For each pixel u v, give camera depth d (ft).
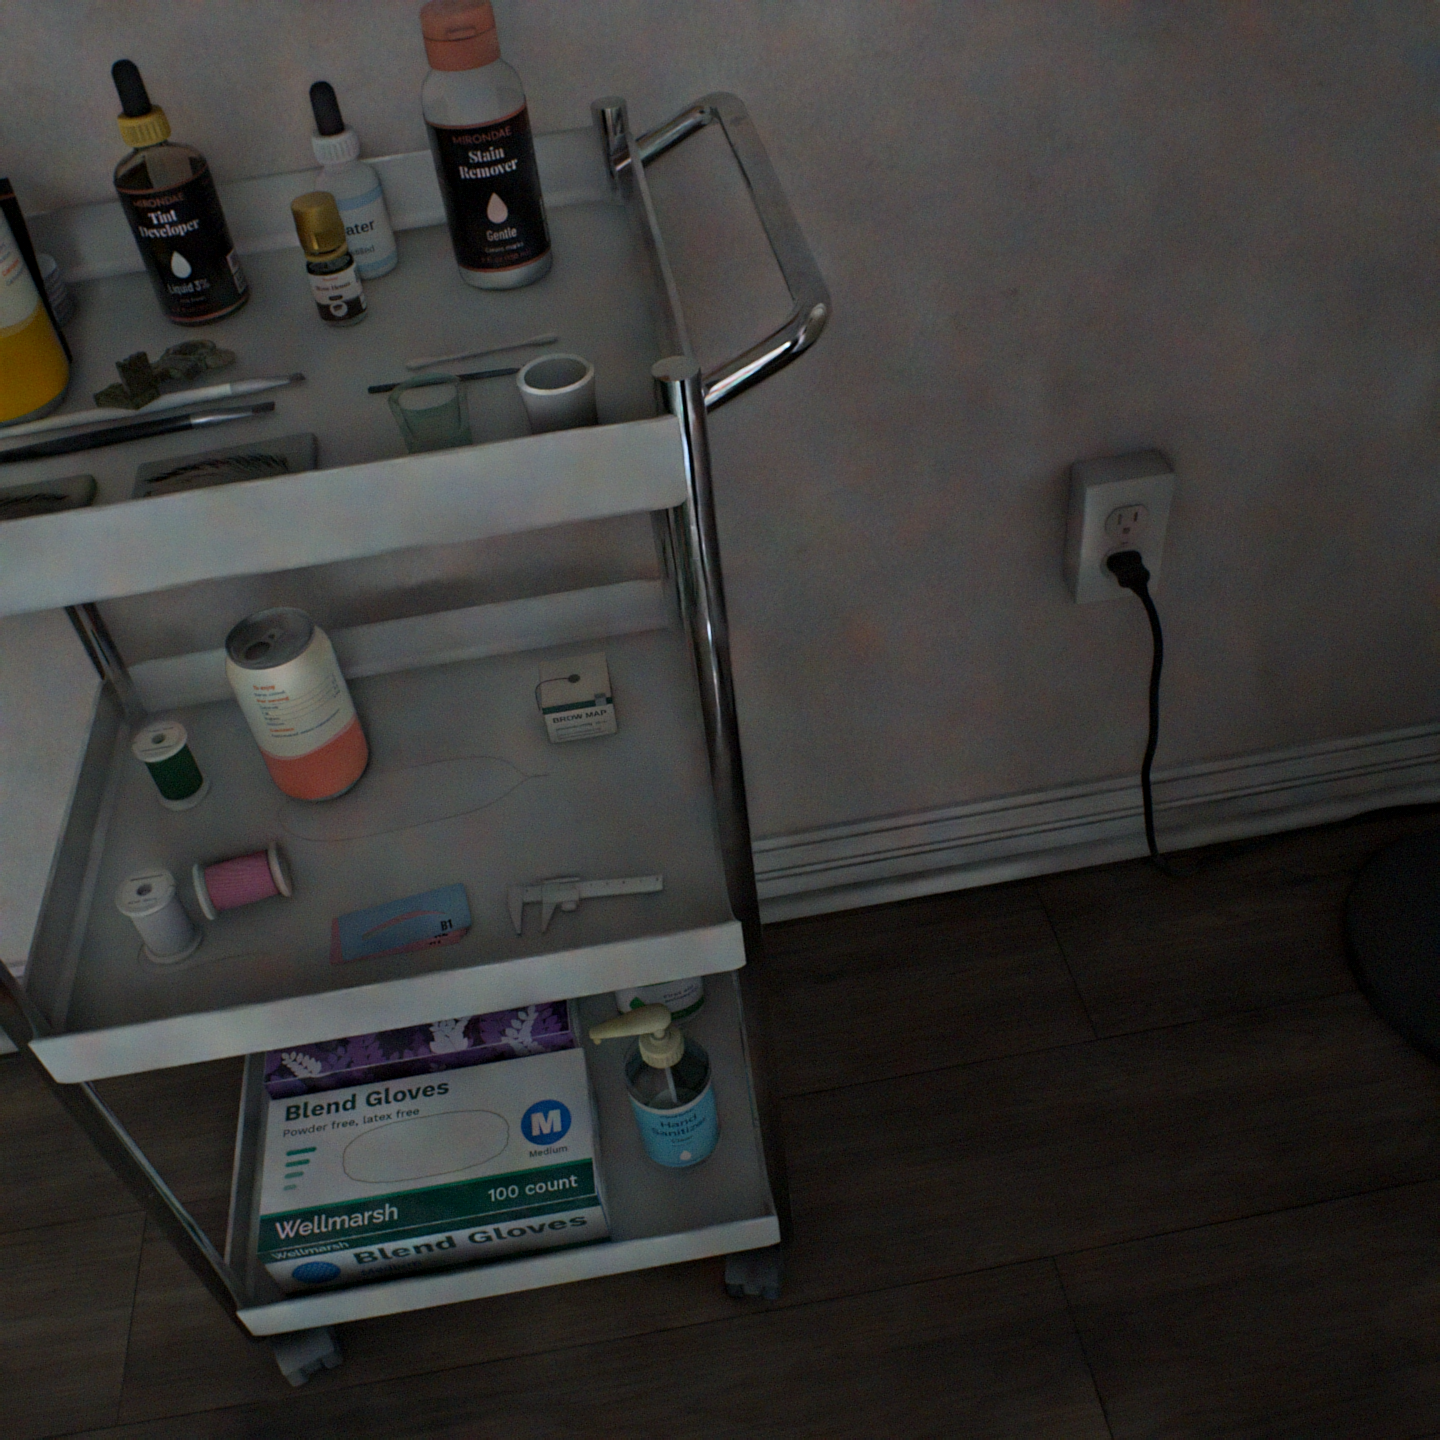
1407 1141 3.717
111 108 2.617
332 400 2.162
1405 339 3.420
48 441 2.104
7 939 4.109
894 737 4.098
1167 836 4.491
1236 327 3.325
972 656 3.925
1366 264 3.260
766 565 3.599
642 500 1.880
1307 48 2.886
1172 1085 3.903
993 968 4.239
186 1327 3.629
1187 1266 3.530
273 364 2.263
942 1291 3.540
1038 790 4.342
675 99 2.771
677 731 3.081
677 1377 3.440
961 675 3.969
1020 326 3.238
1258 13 2.822
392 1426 3.407
